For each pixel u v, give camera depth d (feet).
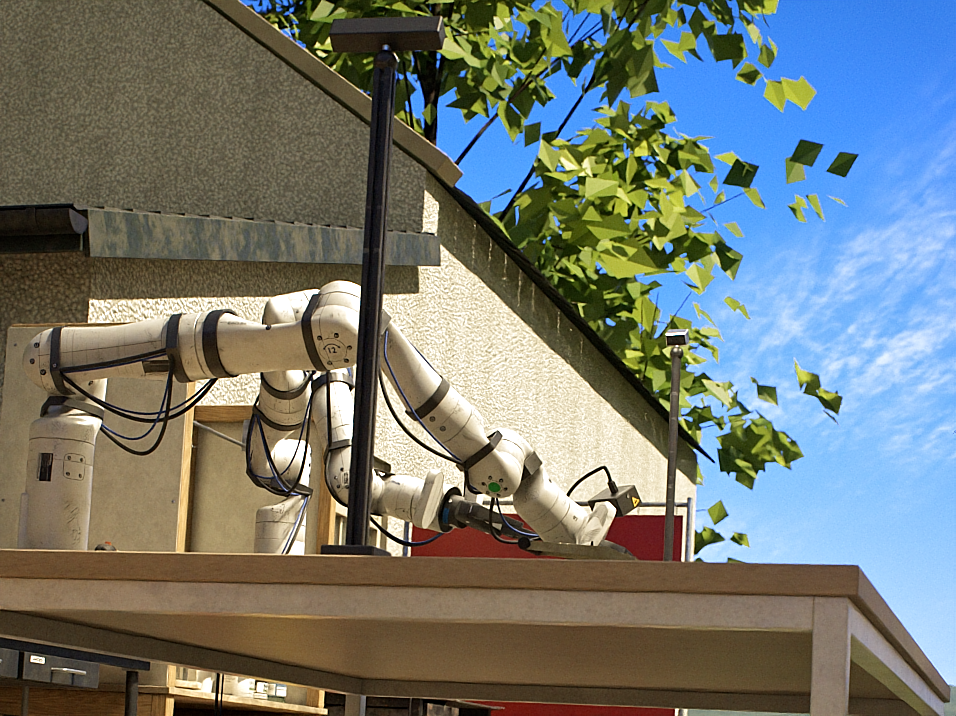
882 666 7.508
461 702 23.877
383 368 8.685
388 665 11.152
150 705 16.372
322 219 29.664
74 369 8.620
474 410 8.766
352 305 8.362
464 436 8.721
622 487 9.346
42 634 8.793
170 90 30.672
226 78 30.404
